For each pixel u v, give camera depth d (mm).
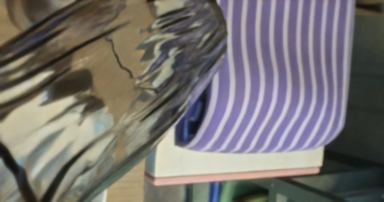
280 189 1096
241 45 701
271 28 737
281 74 732
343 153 1496
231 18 691
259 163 857
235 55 691
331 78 797
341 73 814
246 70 695
